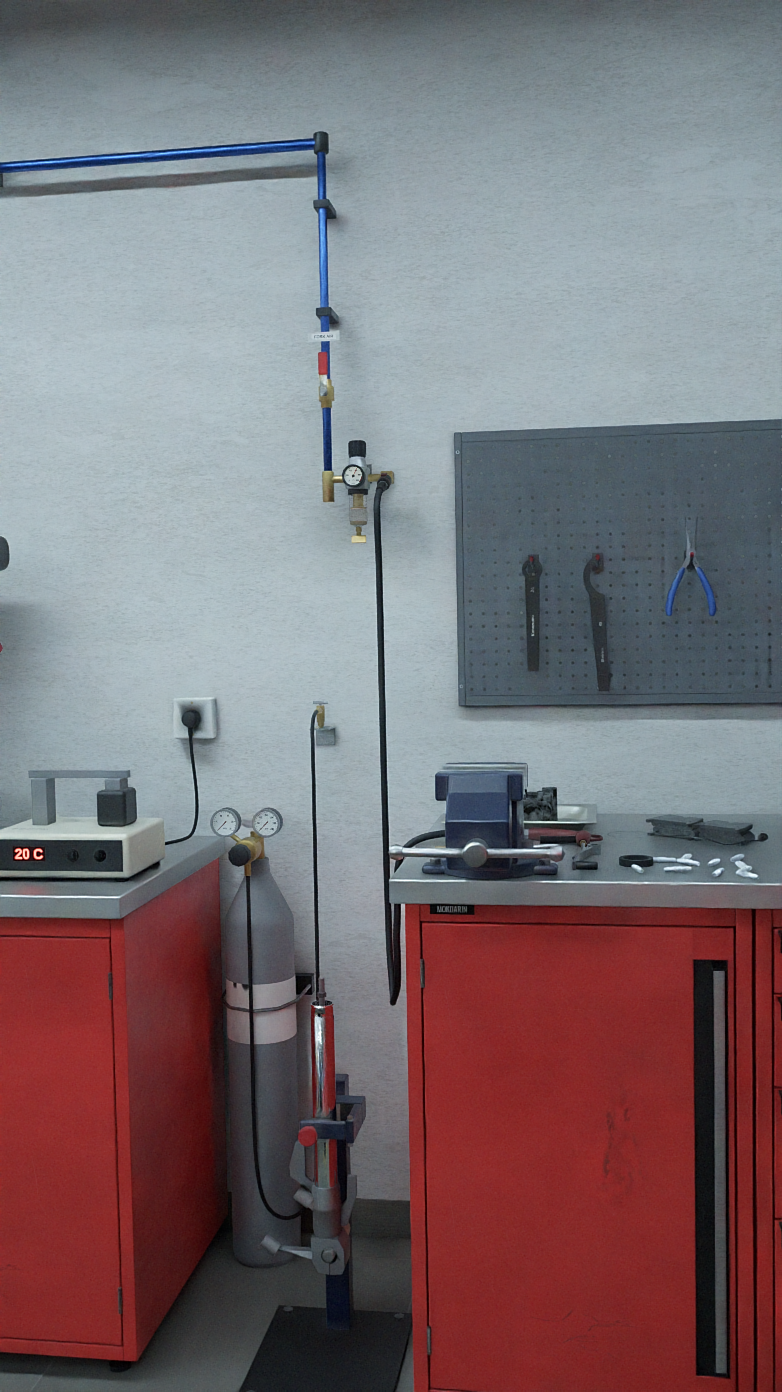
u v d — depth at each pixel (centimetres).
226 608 271.9
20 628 279.0
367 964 271.5
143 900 224.4
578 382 258.5
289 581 269.5
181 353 270.3
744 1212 198.8
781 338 252.2
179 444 271.5
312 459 267.4
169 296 270.1
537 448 258.2
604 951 199.9
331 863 271.5
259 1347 231.3
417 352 262.9
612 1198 201.8
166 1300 237.1
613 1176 201.6
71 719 278.4
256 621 271.1
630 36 253.3
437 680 266.0
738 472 252.6
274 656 270.9
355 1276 257.5
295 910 273.2
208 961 264.8
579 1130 202.0
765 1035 196.9
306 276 265.5
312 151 263.9
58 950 219.8
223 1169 273.8
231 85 265.7
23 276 274.6
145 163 269.3
